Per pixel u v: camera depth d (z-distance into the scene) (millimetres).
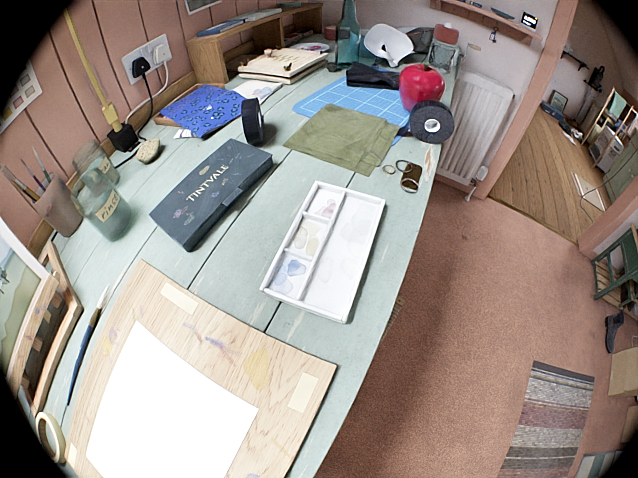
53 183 253
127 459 153
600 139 1701
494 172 1229
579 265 1191
